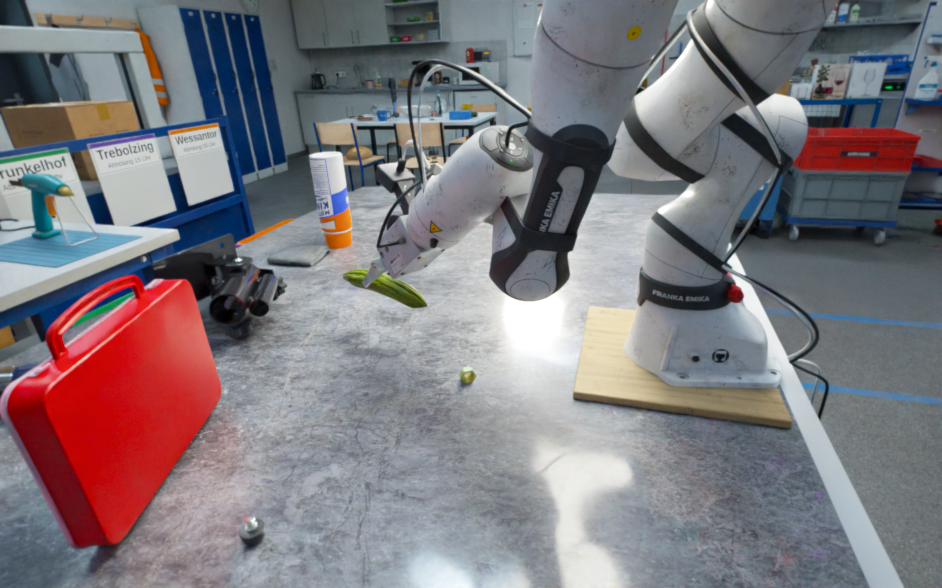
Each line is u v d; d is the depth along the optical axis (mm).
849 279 2794
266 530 534
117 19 4697
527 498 560
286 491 583
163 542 526
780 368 730
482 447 636
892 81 5186
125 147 2024
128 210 2058
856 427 1710
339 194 1299
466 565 488
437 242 667
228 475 609
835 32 5678
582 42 412
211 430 687
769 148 612
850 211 3210
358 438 661
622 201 1680
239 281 902
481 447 636
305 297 1075
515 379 769
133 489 539
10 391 435
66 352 487
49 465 456
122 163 2017
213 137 2448
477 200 595
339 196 1301
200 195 2402
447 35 6790
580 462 606
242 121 5658
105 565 504
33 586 486
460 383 765
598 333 860
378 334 914
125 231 1244
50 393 439
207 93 5162
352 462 621
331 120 7244
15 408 431
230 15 5370
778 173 625
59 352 481
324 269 1219
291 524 540
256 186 5650
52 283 976
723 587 458
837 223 3247
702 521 523
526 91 6879
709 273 685
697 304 695
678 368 732
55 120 2028
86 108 2061
